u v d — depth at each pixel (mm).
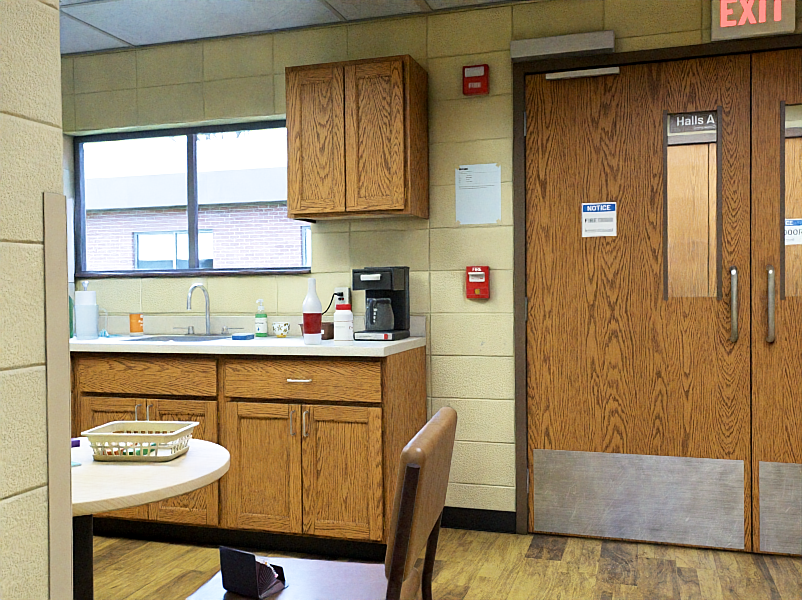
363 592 1748
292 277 3901
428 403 3698
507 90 3553
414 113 3451
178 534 3534
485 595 2870
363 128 3431
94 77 4233
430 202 3674
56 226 1320
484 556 3282
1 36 1216
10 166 1231
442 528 3667
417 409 3548
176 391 3411
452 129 3635
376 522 3139
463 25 3609
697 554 3290
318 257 3855
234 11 3629
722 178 3289
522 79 3519
